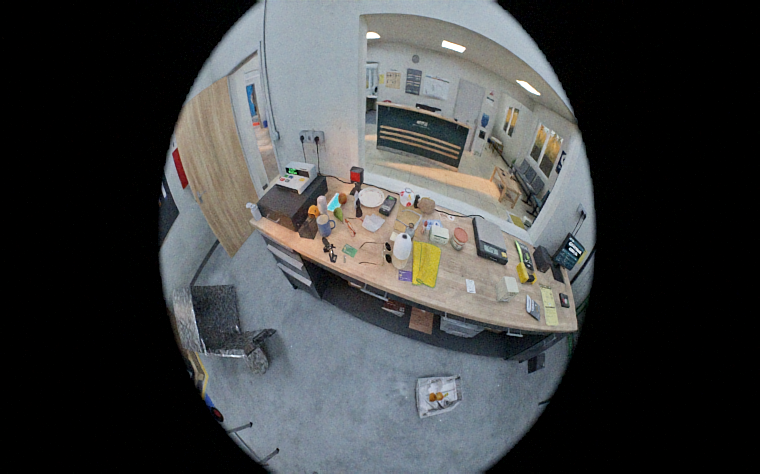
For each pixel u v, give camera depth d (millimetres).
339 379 1163
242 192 1750
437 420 933
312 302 1590
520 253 875
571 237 556
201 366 724
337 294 1473
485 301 703
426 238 955
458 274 806
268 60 782
